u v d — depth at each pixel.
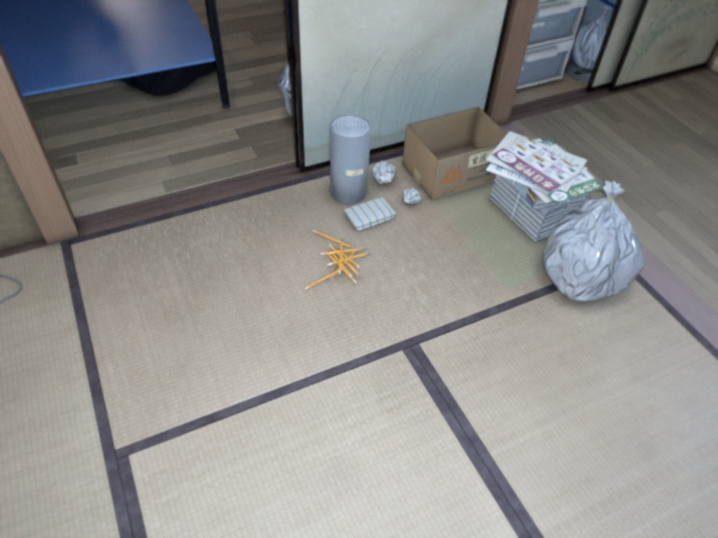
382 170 2.304
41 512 1.472
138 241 2.101
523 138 2.206
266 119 2.624
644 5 2.582
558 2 2.580
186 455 1.583
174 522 1.467
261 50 3.026
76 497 1.499
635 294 2.022
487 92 2.531
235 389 1.721
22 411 1.651
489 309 1.954
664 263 2.124
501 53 2.411
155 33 2.638
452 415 1.691
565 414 1.707
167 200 2.252
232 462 1.575
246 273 2.020
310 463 1.581
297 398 1.709
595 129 2.667
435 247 2.136
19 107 1.717
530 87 2.884
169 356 1.788
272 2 3.393
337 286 1.996
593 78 2.821
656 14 2.655
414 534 1.470
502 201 2.265
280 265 2.050
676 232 2.236
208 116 2.623
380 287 2.000
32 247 2.062
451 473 1.577
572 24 2.749
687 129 2.694
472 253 2.122
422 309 1.944
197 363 1.775
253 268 2.036
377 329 1.883
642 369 1.820
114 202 2.230
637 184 2.417
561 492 1.555
